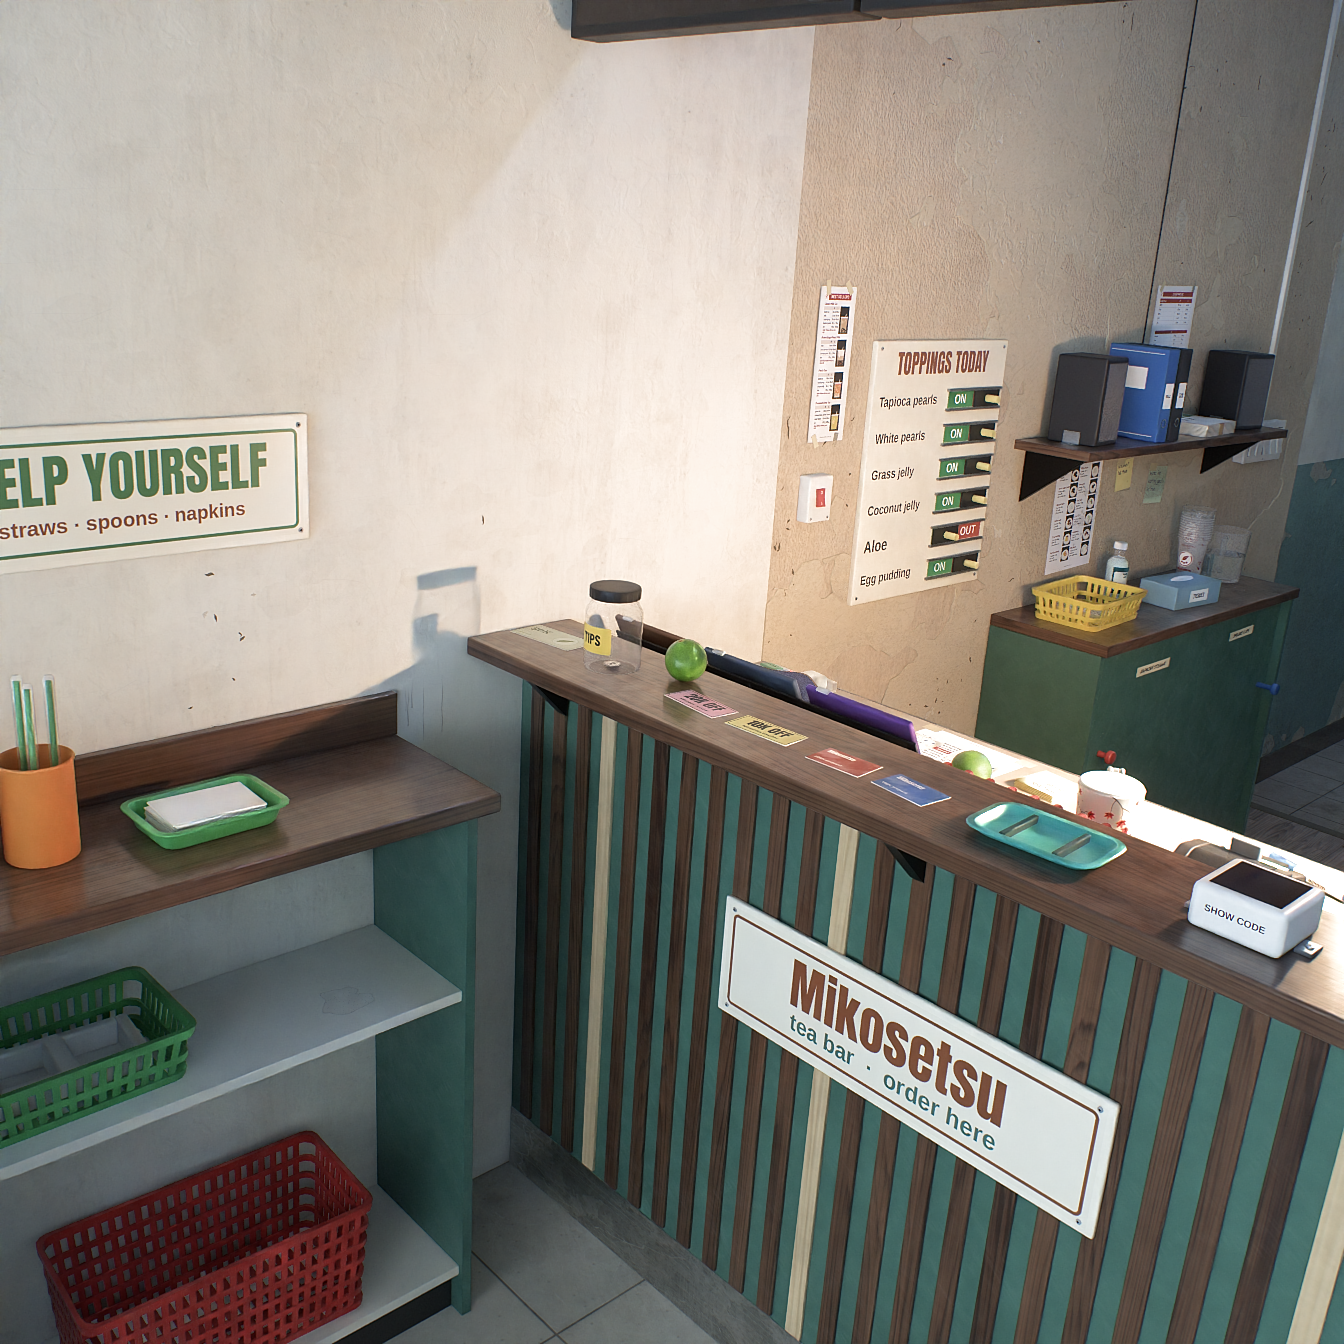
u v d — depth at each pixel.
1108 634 3.132
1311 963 1.320
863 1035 1.815
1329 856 4.188
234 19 1.677
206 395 1.785
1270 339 3.889
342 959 2.101
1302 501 4.357
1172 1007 1.480
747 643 2.669
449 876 2.006
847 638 2.885
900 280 2.689
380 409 1.969
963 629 3.185
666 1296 2.286
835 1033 1.854
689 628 2.544
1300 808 4.549
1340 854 4.207
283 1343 2.018
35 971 1.838
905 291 2.709
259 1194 2.155
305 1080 2.208
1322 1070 1.358
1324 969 1.310
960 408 2.908
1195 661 3.407
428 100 1.888
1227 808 3.875
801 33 2.331
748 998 1.976
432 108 1.895
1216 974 1.308
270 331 1.822
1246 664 3.687
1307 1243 1.408
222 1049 1.857
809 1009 1.884
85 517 1.707
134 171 1.646
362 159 1.845
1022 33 2.740
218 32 1.668
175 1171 2.082
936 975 1.724
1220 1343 1.505
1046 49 2.808
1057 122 2.902
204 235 1.726
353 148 1.831
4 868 1.624
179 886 1.618
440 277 1.978
